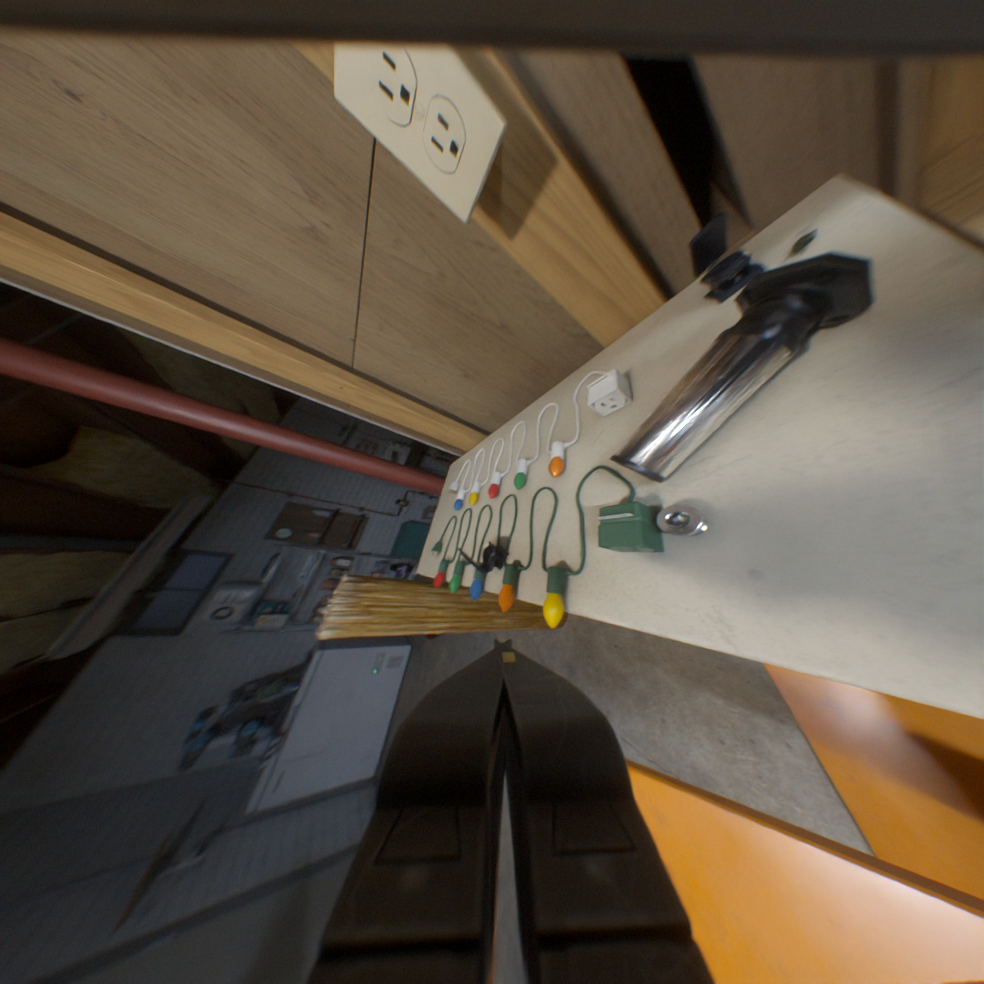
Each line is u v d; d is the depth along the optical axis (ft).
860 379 0.472
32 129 0.883
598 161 0.807
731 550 0.526
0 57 0.751
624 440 0.886
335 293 1.317
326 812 5.667
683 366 0.807
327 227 1.053
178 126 0.838
